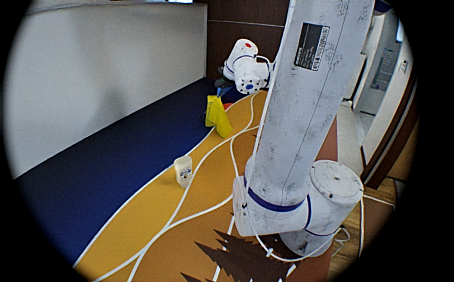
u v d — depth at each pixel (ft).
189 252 1.799
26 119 2.398
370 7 0.634
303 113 0.906
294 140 0.999
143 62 4.119
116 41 3.402
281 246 1.853
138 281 1.510
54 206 2.092
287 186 1.195
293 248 1.777
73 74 2.885
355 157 6.836
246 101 4.947
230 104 4.766
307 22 0.734
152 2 3.769
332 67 0.758
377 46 8.208
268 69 2.274
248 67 2.262
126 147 3.207
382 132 5.641
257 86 2.296
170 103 4.720
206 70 6.996
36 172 2.532
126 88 3.921
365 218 4.529
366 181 5.593
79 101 3.103
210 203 2.329
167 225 2.050
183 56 5.278
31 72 2.313
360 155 6.931
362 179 5.677
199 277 1.590
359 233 4.175
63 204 2.141
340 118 9.504
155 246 1.831
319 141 0.999
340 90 0.827
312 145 1.000
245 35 5.688
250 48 2.464
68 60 2.750
